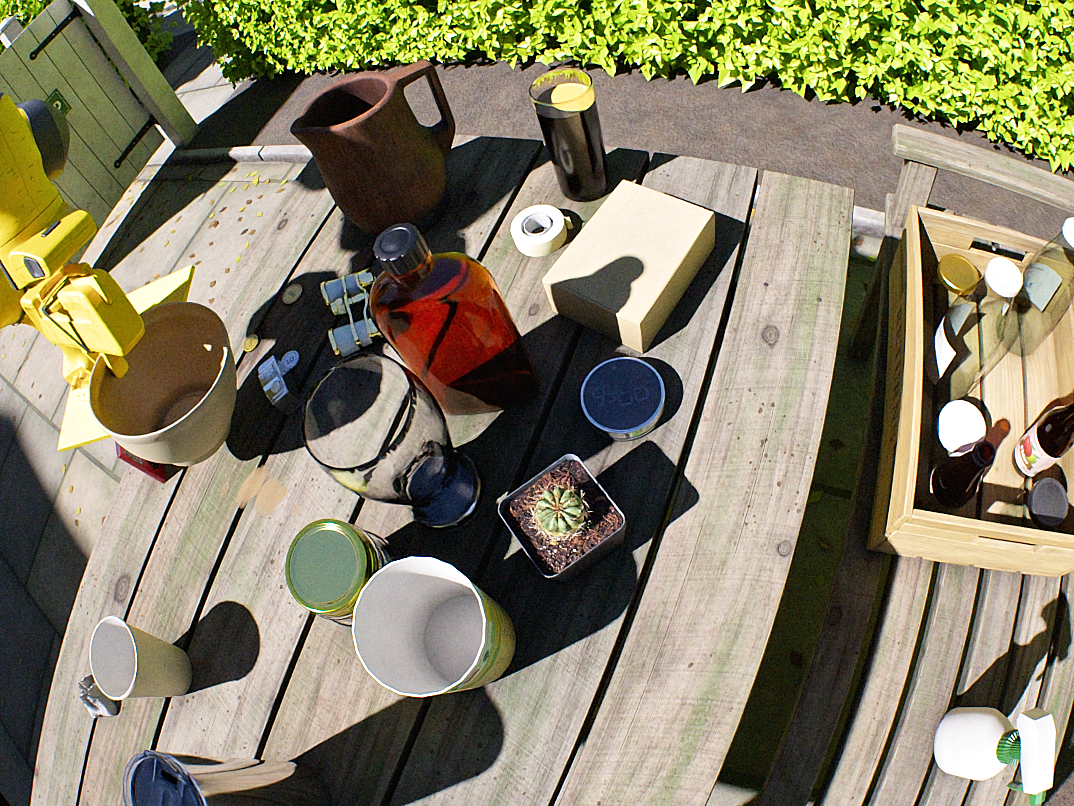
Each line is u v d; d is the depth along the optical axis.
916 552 0.647
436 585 0.446
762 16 1.473
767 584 0.436
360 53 2.079
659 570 0.460
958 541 0.575
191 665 0.489
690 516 0.475
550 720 0.420
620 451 0.513
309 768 0.422
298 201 0.770
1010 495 0.656
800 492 0.464
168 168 2.386
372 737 0.434
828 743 0.589
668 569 0.459
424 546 0.508
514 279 0.620
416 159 0.602
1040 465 0.610
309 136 0.541
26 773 1.110
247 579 0.524
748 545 0.454
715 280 0.571
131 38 1.899
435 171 0.628
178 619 0.516
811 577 1.091
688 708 0.404
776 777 0.584
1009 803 0.468
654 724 0.404
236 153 2.160
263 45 2.163
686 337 0.549
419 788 0.407
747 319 0.546
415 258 0.384
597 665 0.434
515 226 0.629
